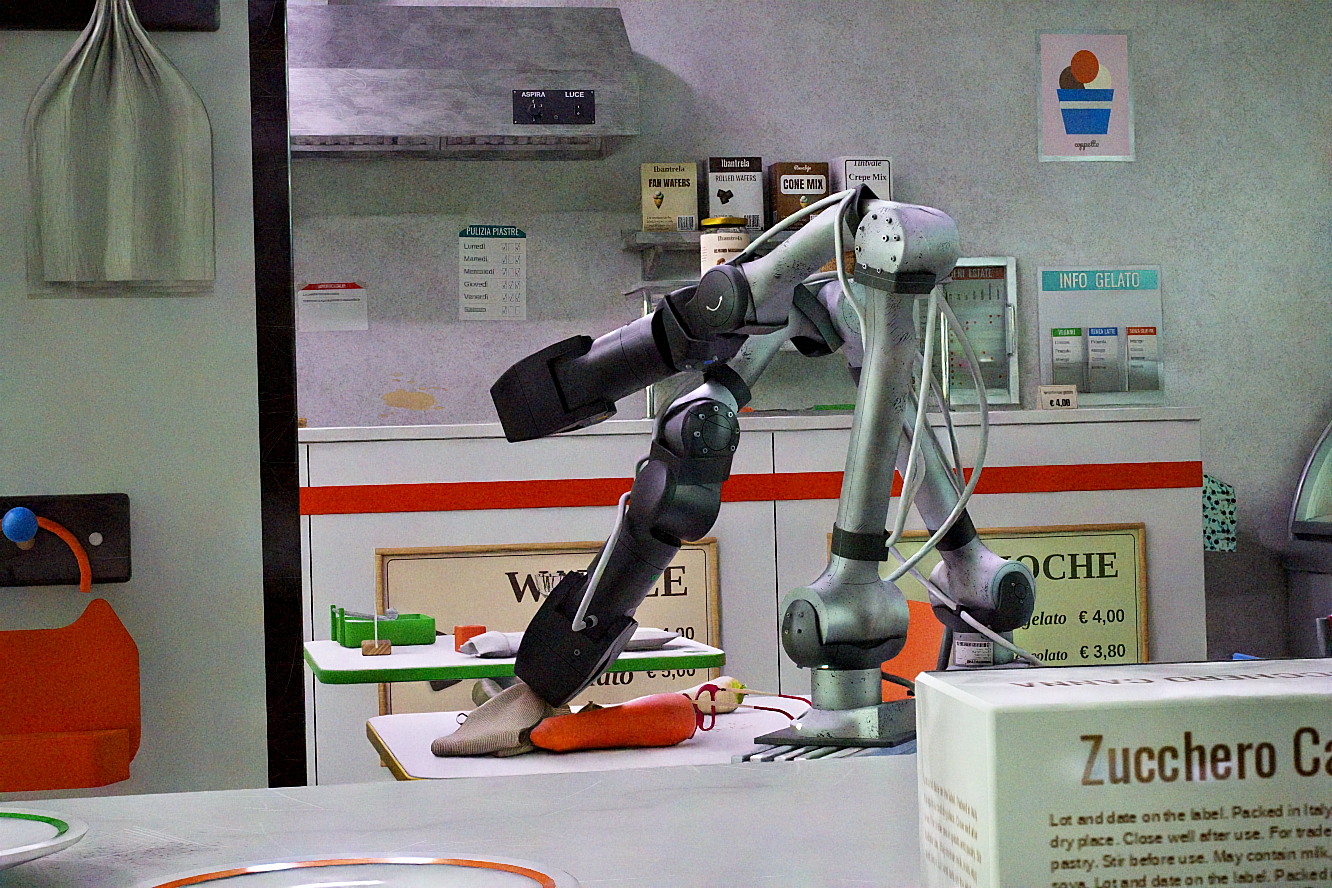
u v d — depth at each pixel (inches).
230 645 87.11
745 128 310.89
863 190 88.79
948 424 104.44
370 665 141.02
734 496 214.11
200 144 84.56
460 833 31.74
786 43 312.04
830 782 35.64
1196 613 222.54
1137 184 321.09
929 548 91.28
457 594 209.30
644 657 142.12
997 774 19.55
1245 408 323.73
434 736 104.11
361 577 207.89
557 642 97.64
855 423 87.69
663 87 308.87
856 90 313.78
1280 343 324.79
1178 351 321.97
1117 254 320.45
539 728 96.65
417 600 208.63
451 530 209.42
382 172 301.89
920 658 156.53
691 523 95.91
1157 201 321.61
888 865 28.45
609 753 96.56
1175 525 222.23
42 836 29.15
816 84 312.76
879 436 87.23
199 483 86.96
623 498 96.92
